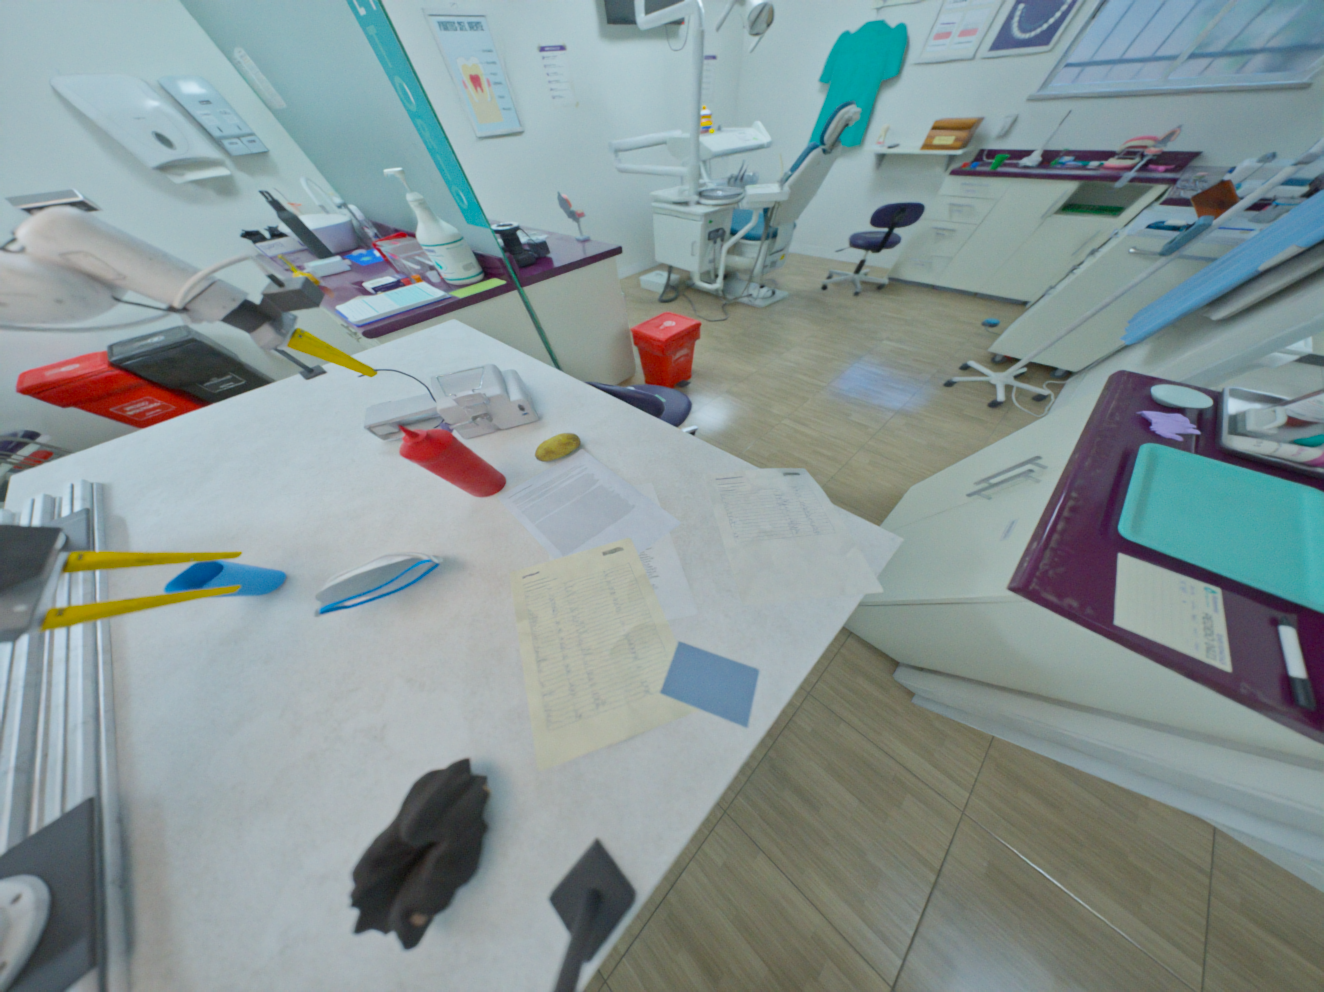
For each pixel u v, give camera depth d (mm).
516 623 465
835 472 1595
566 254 1427
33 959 279
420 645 454
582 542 542
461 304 1191
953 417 1791
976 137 2275
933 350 2216
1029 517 595
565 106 2149
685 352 1879
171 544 589
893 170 2644
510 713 398
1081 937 722
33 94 1154
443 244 1121
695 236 2266
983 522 708
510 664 432
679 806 338
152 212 1452
